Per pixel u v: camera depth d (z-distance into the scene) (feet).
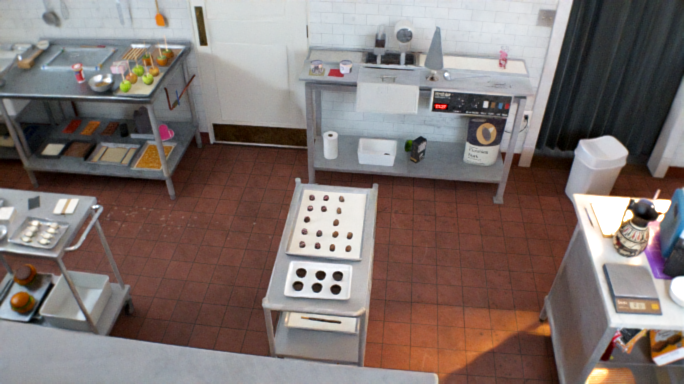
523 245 11.445
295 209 8.062
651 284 6.657
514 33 11.368
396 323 9.941
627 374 8.285
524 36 11.382
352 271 7.249
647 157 13.884
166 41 12.360
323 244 7.606
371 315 10.082
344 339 7.690
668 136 12.536
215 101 13.397
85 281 9.559
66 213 8.001
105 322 9.102
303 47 12.181
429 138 13.399
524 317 10.010
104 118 13.938
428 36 11.664
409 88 10.759
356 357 7.462
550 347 9.489
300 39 12.059
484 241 11.542
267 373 2.103
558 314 8.913
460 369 9.187
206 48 12.456
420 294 10.458
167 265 11.002
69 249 7.486
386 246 11.439
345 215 8.062
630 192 12.779
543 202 12.501
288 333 7.765
